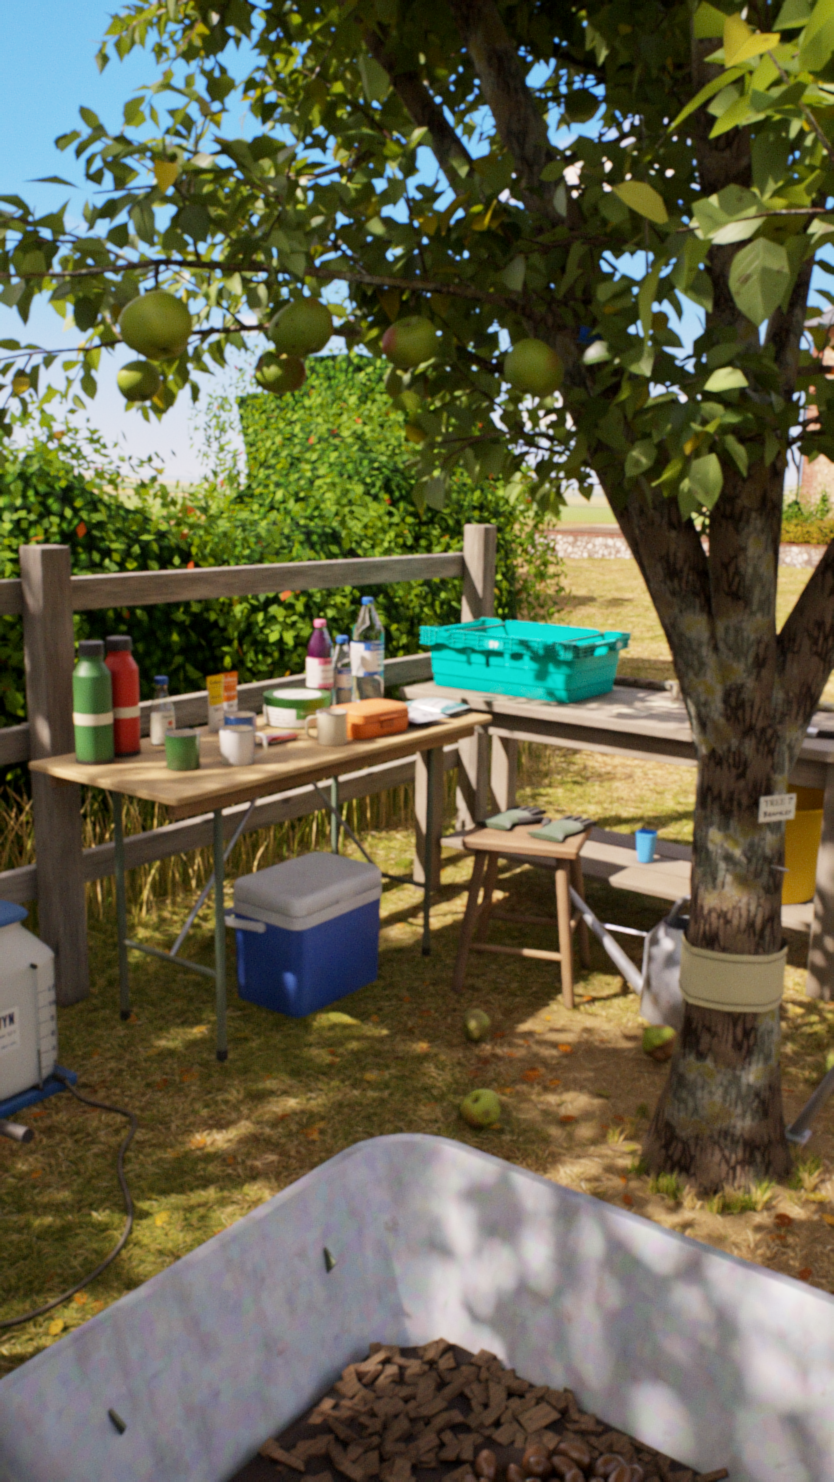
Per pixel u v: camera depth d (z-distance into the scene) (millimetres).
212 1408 1175
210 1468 1158
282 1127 2615
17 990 2618
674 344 1819
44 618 2953
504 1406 1245
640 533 2233
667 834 4848
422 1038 3051
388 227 1691
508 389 2710
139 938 3641
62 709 3035
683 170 1930
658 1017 3142
